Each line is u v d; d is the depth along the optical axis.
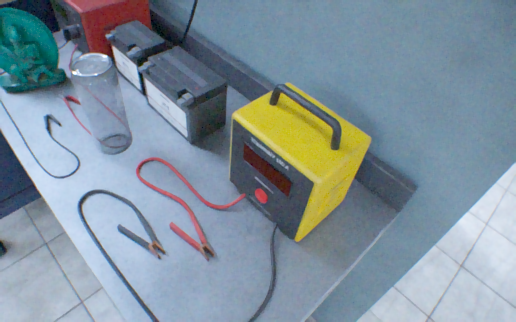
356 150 0.449
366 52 0.520
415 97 0.498
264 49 0.683
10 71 0.702
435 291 1.315
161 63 0.629
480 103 0.433
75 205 0.540
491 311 1.277
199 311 0.453
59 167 0.585
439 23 0.422
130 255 0.495
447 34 0.421
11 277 1.205
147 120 0.679
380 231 0.559
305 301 0.474
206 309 0.456
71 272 1.241
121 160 0.607
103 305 1.178
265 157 0.463
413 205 0.600
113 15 0.729
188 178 0.595
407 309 1.261
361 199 0.598
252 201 0.555
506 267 1.408
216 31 0.766
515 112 0.407
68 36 0.726
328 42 0.563
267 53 0.682
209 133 0.664
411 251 0.658
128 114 0.685
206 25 0.782
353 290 0.881
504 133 0.428
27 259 1.255
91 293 1.200
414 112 0.511
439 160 0.519
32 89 0.711
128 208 0.546
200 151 0.638
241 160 0.515
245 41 0.712
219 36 0.768
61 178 0.571
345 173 0.471
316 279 0.496
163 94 0.624
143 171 0.596
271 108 0.487
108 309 1.171
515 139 0.422
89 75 0.480
